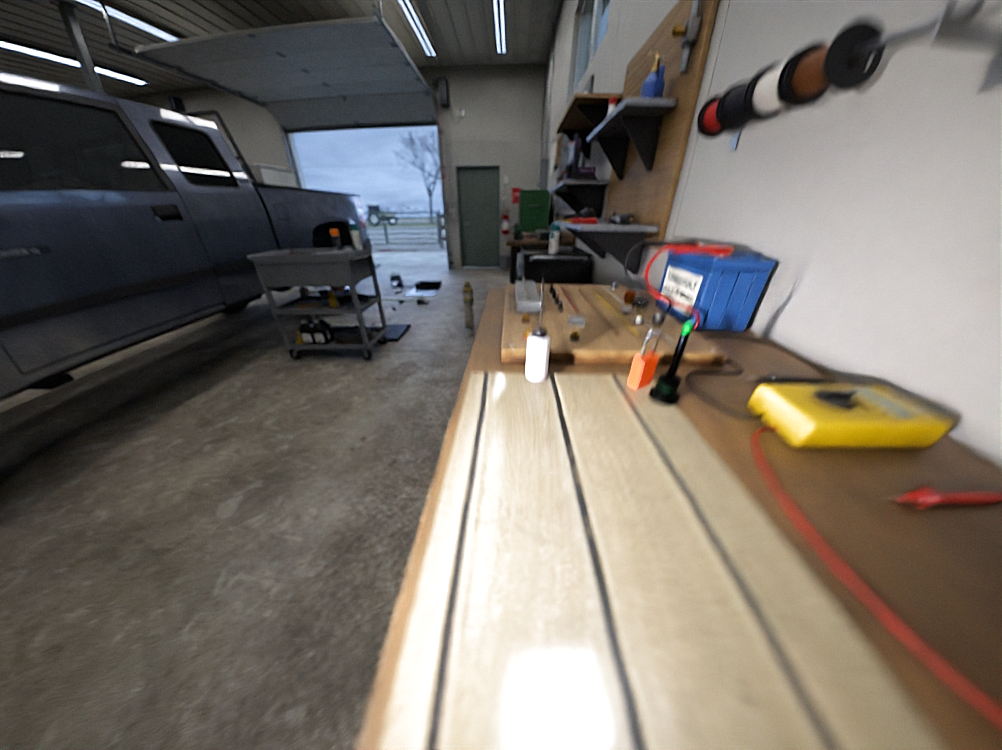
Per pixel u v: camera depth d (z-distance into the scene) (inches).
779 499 10.46
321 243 149.72
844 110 18.12
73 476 54.15
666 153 40.15
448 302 165.81
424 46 164.11
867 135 16.90
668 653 6.69
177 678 29.71
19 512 46.34
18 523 44.49
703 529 9.46
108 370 95.19
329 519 47.83
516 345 20.58
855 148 17.64
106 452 60.38
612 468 11.83
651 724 5.67
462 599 7.75
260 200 92.63
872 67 14.69
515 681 6.30
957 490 10.51
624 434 13.65
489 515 9.99
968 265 12.83
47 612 33.83
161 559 41.07
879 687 5.90
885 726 5.36
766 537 9.16
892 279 16.02
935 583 7.71
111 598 36.07
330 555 42.63
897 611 7.19
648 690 6.13
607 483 11.17
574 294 33.58
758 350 22.26
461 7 136.43
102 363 100.18
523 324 24.46
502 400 16.15
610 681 6.28
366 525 47.01
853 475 11.35
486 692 6.14
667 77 39.33
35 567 38.58
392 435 66.44
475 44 169.63
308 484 54.10
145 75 175.93
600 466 11.93
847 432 12.10
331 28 117.98
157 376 91.14
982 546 8.53
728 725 5.59
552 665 6.54
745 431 13.85
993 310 12.04
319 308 93.30
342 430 67.90
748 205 26.82
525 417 14.81
